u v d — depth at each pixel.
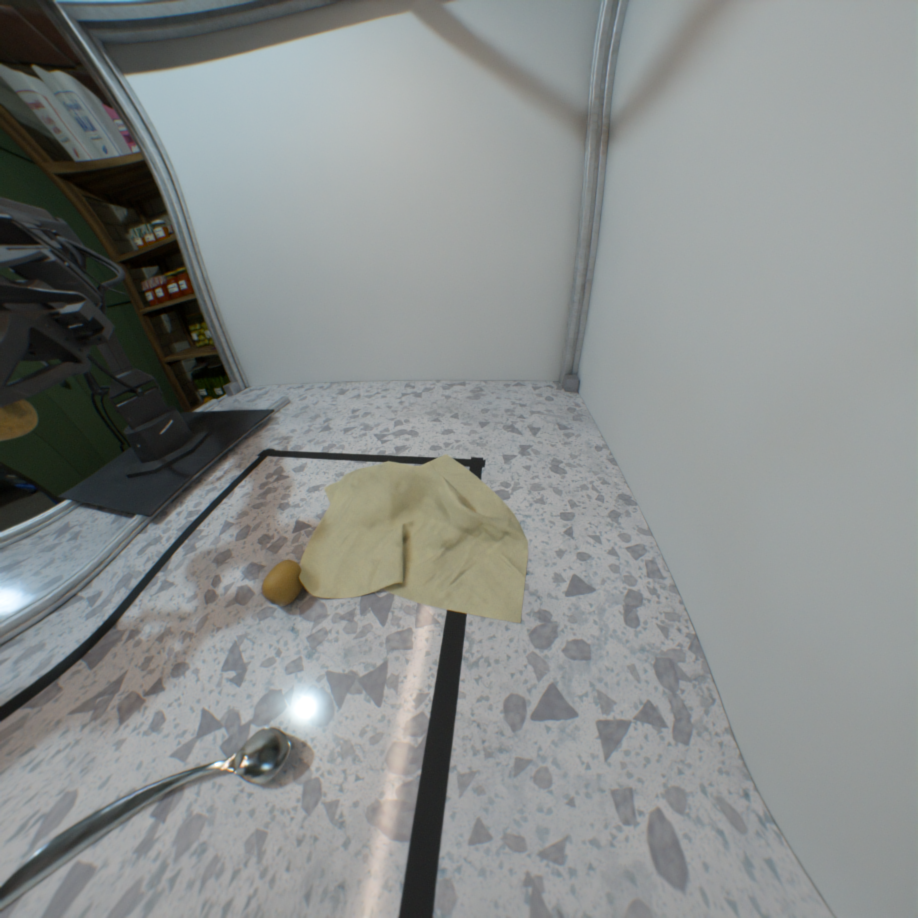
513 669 0.247
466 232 0.617
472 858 0.141
